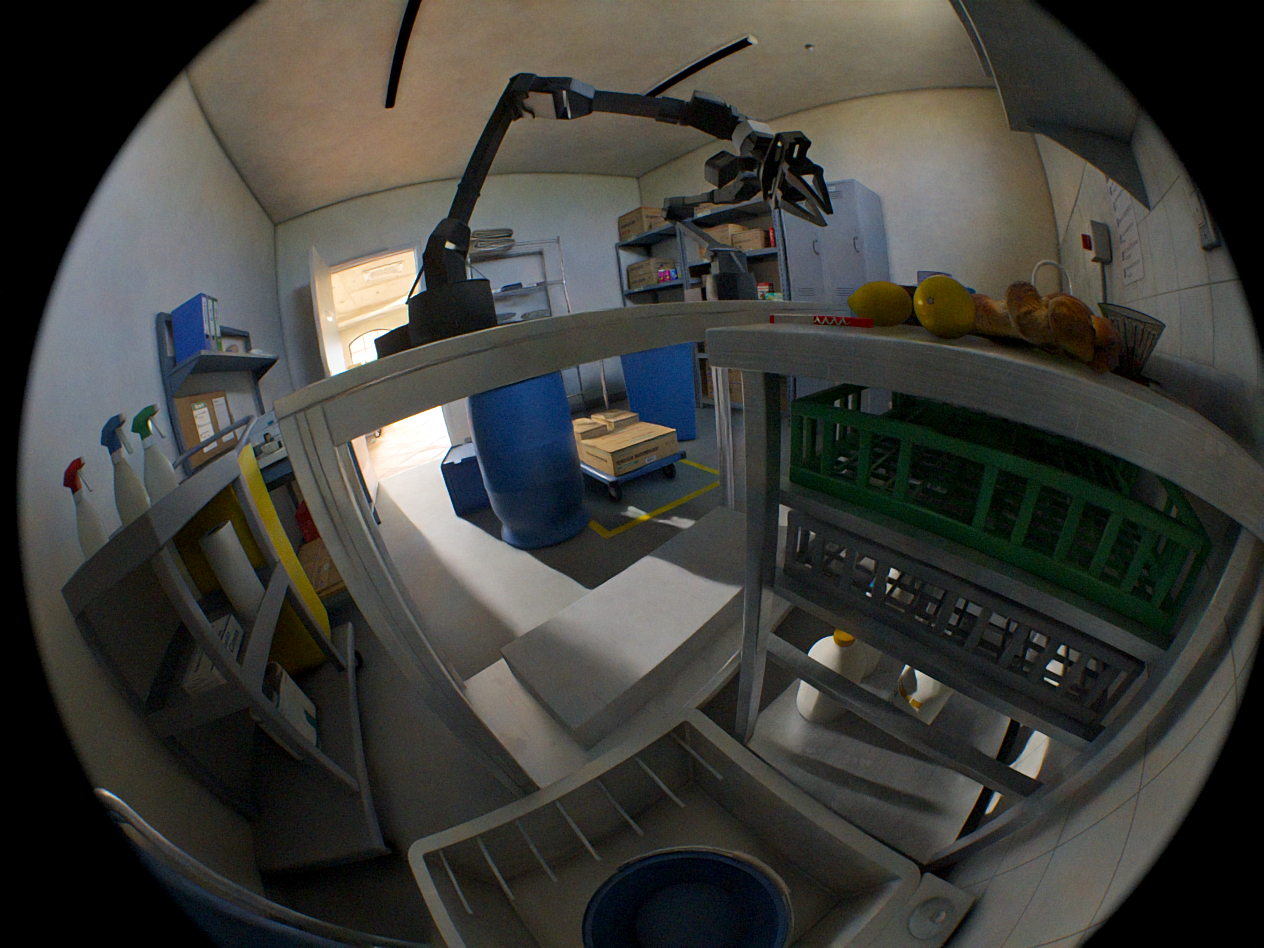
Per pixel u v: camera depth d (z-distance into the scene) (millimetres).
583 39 922
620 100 334
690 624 853
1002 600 248
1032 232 1012
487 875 405
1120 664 117
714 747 512
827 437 379
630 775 526
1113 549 177
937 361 209
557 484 1620
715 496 1943
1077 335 142
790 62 1105
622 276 3758
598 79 1373
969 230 1381
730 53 1063
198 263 572
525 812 410
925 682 514
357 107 839
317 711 659
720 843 526
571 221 3241
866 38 652
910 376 232
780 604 999
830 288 2074
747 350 353
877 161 1599
